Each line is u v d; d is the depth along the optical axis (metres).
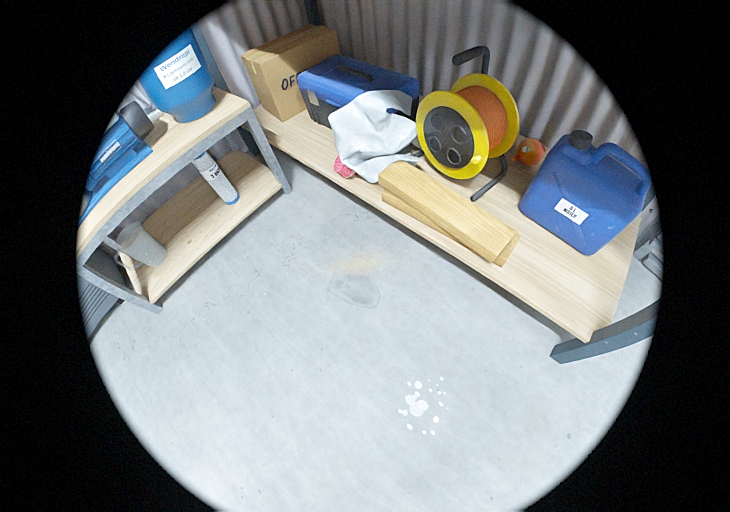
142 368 0.760
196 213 0.971
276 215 1.004
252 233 0.975
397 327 0.757
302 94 0.888
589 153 0.484
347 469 0.598
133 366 0.765
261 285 0.866
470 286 0.794
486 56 0.565
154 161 0.625
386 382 0.690
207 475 0.601
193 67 0.577
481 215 0.611
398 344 0.734
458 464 0.579
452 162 0.674
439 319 0.756
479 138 0.564
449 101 0.563
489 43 0.698
